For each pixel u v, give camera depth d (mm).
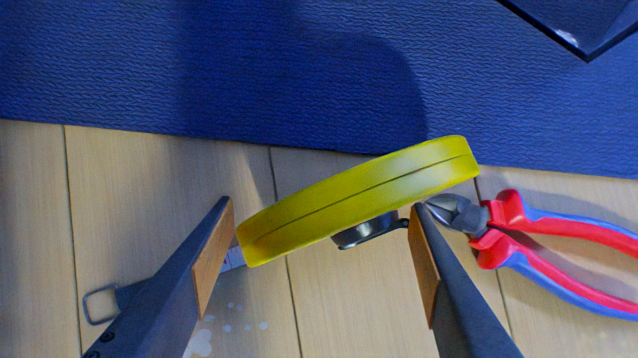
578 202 287
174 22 298
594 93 295
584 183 289
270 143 285
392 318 272
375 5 303
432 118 290
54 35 294
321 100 290
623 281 279
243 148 288
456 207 268
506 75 296
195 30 297
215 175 285
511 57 299
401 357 268
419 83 294
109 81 289
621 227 267
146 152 287
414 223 178
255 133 285
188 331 139
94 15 297
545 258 280
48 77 289
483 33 301
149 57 293
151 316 117
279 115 288
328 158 288
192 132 285
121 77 290
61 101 286
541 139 289
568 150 288
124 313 118
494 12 304
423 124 289
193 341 267
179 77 291
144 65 292
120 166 285
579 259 281
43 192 281
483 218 265
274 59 295
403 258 278
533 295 276
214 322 269
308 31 299
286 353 267
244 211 281
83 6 298
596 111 293
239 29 298
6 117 284
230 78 292
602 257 281
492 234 260
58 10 297
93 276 272
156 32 296
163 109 287
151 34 296
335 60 295
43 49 292
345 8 302
